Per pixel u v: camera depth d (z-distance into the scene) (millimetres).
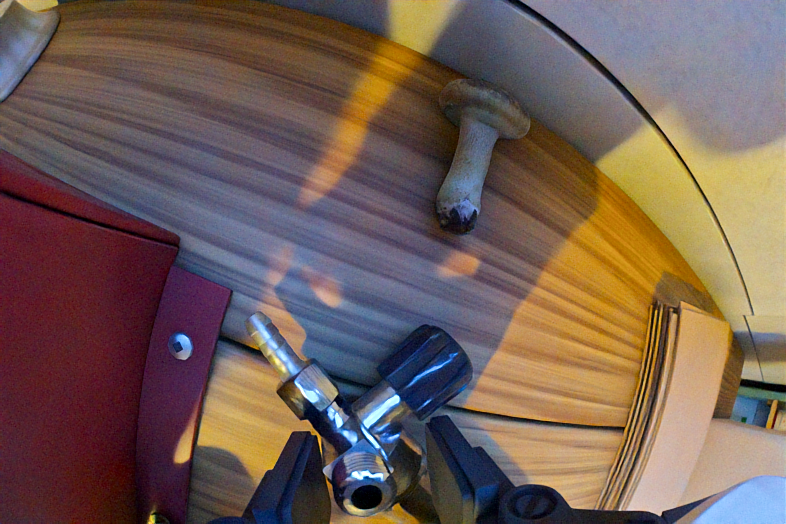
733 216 97
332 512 93
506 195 117
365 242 101
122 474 60
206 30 87
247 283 91
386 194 104
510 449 113
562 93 106
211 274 88
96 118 73
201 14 86
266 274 92
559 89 104
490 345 112
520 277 116
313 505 56
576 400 124
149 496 70
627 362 137
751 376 397
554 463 120
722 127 62
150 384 76
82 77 69
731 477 113
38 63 54
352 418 76
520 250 117
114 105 76
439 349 83
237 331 89
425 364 81
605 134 115
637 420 132
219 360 87
